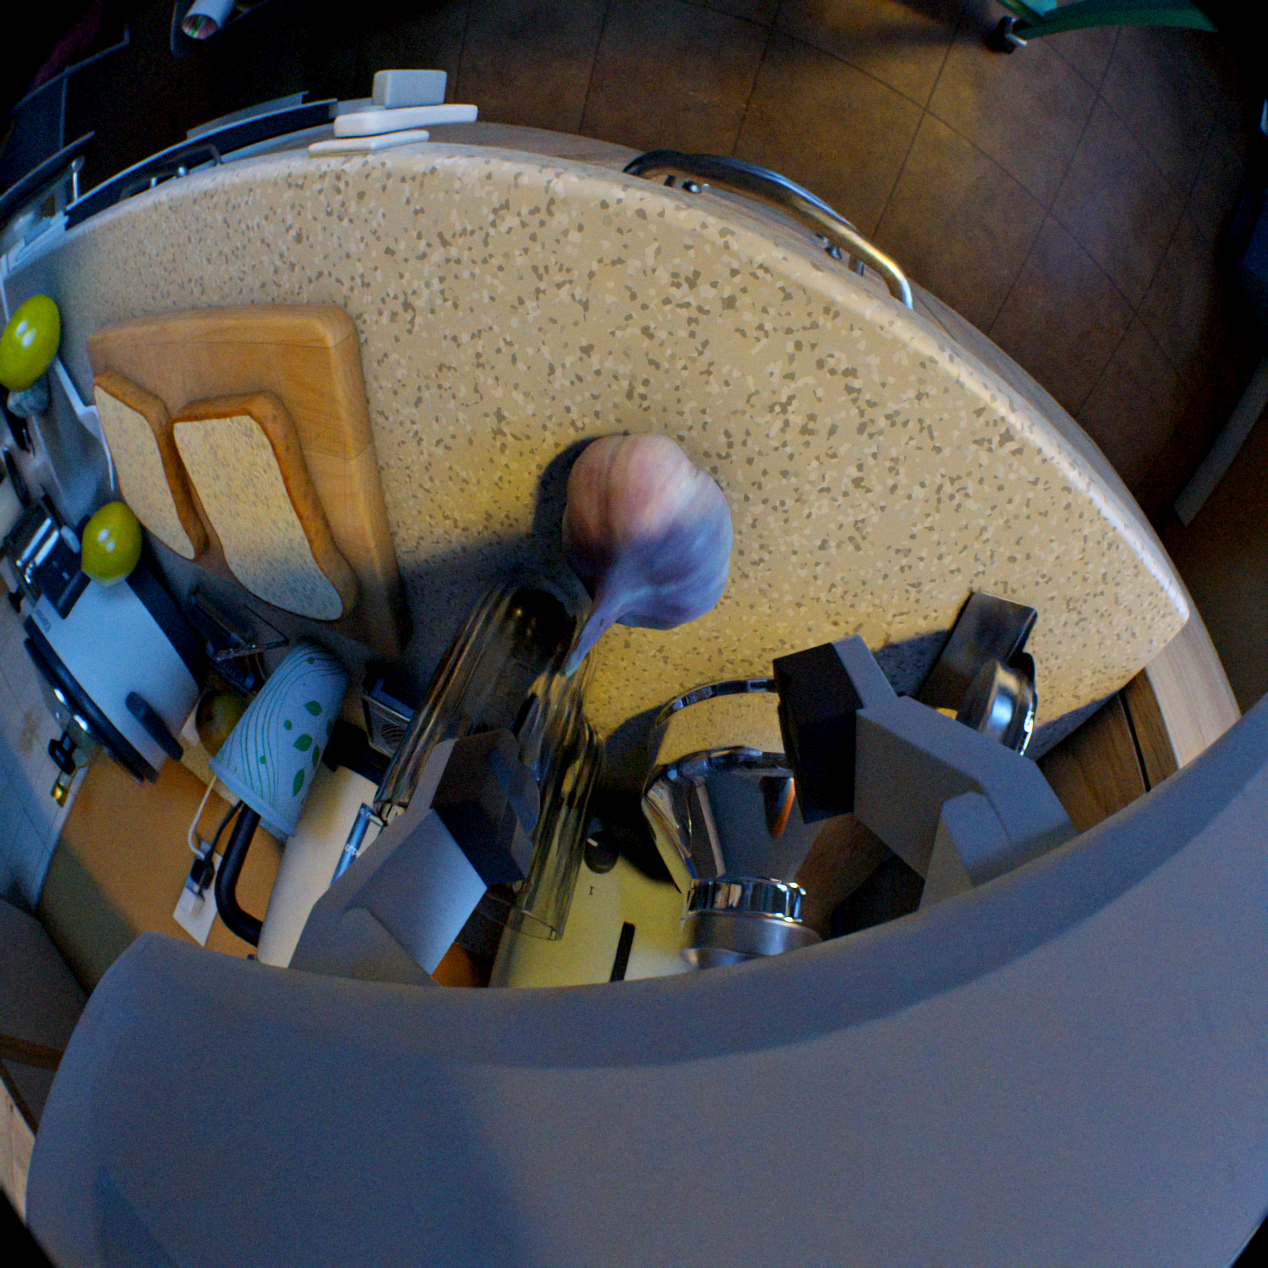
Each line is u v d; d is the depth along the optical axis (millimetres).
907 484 133
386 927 60
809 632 186
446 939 69
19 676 376
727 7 449
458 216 107
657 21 492
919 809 53
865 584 163
